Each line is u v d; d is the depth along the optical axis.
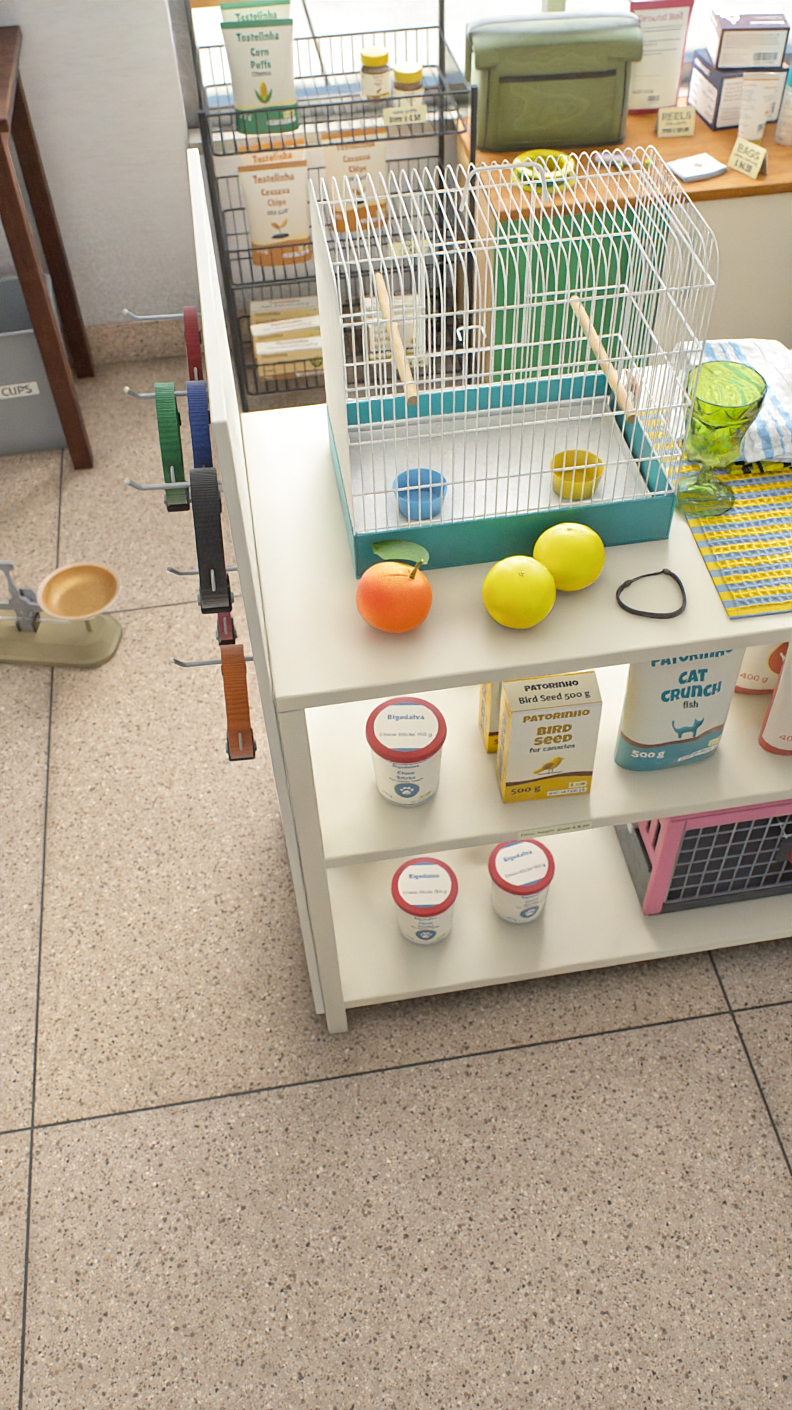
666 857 1.567
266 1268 1.478
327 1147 1.576
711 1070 1.633
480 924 1.691
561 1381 1.388
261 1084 1.635
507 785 1.361
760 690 1.477
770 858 1.738
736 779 1.403
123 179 2.507
